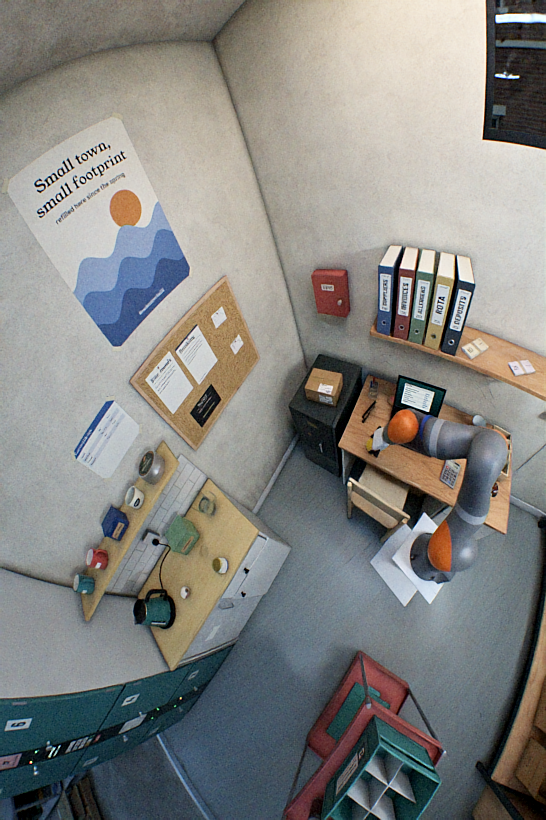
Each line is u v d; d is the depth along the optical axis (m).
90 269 0.523
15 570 0.414
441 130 0.355
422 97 0.313
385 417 1.295
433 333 0.745
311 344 1.757
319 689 1.062
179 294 0.865
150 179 0.562
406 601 1.189
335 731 0.755
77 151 0.315
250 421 1.576
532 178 0.235
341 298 1.155
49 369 0.495
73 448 0.631
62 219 0.378
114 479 0.820
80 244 0.462
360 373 1.514
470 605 0.958
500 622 0.774
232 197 0.884
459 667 0.772
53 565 0.578
